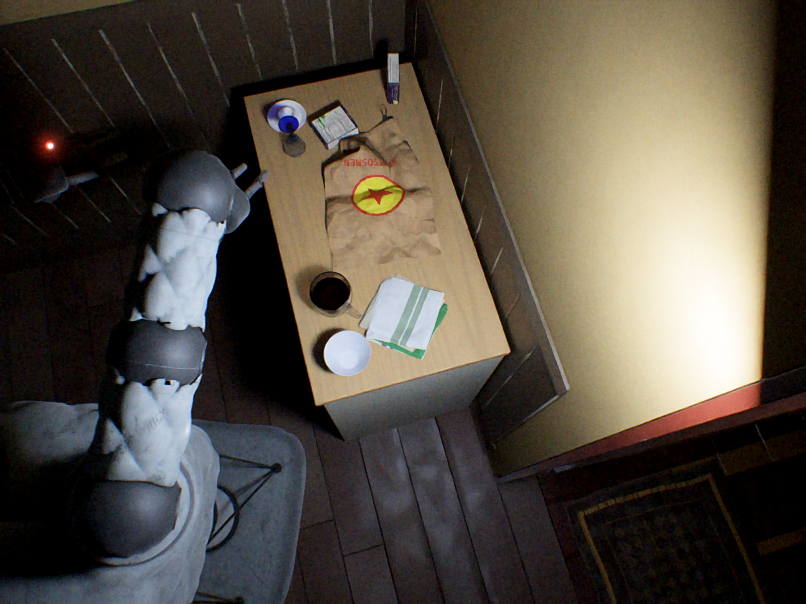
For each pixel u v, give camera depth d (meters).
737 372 0.567
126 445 0.669
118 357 0.661
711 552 1.824
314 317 1.272
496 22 0.933
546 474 1.887
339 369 1.198
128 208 1.893
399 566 1.788
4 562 0.768
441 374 1.323
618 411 0.853
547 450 1.250
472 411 1.900
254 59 1.474
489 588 1.777
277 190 1.366
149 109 1.527
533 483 1.877
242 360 1.971
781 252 0.474
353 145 1.358
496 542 1.818
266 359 1.974
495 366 1.413
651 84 0.585
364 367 1.174
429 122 1.438
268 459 1.697
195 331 0.701
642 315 0.717
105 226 1.946
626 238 0.708
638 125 0.624
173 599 0.935
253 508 1.655
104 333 1.983
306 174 1.381
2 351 1.953
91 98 1.442
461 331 1.274
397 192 1.345
